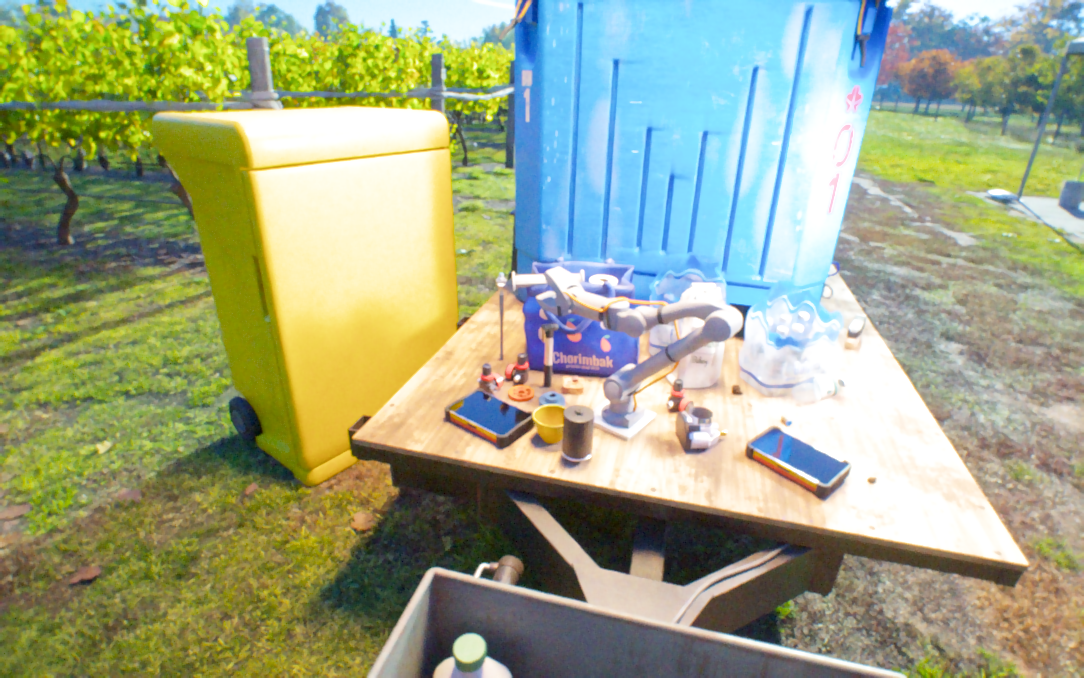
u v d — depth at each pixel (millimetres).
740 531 1279
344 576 1747
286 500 2038
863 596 1740
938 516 1260
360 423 1566
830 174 1808
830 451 1473
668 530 1987
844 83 1677
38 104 3938
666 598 1130
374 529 1921
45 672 1414
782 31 1641
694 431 1421
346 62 6186
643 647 723
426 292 2327
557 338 1747
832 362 1948
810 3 1596
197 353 3033
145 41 3972
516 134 2081
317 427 2051
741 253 1931
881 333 3633
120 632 1533
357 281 2037
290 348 1883
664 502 1293
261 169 1683
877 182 9502
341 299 2000
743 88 1727
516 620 761
